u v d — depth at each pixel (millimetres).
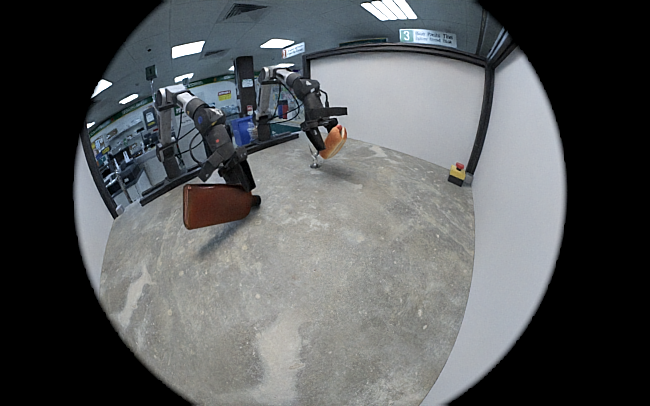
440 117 559
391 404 69
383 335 172
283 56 2744
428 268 259
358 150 787
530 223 89
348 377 122
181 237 326
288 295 239
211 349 135
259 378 114
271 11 1074
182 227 356
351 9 1107
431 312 185
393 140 785
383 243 326
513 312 52
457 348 105
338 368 135
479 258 222
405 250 304
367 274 268
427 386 76
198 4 476
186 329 149
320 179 554
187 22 673
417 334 160
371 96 749
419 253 293
